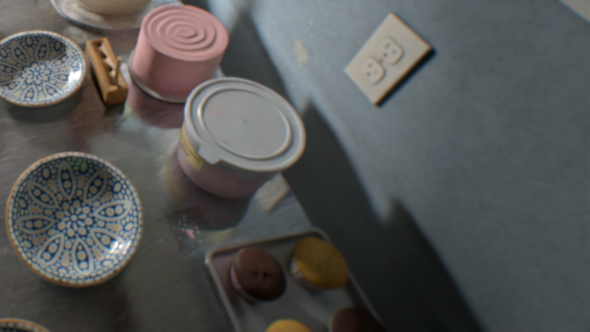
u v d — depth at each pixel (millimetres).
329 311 519
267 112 598
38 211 603
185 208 612
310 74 696
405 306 566
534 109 400
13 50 822
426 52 493
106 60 767
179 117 727
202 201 620
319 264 515
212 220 600
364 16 578
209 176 595
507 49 416
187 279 545
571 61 370
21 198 599
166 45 706
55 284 541
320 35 663
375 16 561
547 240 401
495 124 434
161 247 574
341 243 670
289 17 731
